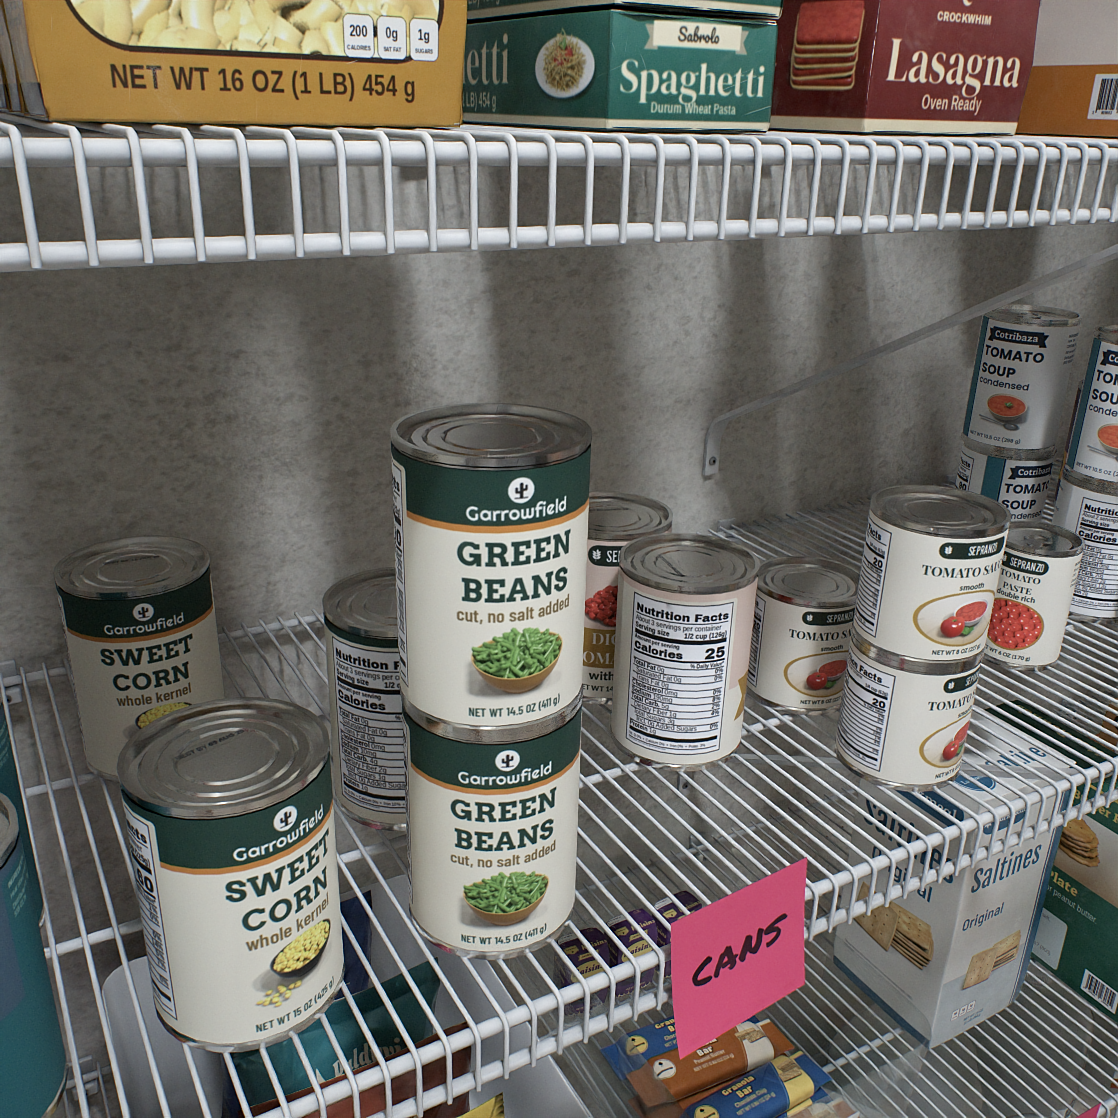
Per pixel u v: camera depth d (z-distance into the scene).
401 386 0.752
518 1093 0.713
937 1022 0.832
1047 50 0.519
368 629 0.496
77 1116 0.829
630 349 0.838
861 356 0.736
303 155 0.276
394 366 0.744
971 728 0.843
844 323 0.942
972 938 0.811
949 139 0.400
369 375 0.737
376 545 0.786
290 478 0.735
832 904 0.517
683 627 0.559
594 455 0.856
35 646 0.688
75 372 0.643
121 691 0.547
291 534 0.749
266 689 0.782
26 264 0.253
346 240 0.287
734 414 0.867
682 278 0.839
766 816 1.132
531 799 0.432
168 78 0.287
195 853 0.374
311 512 0.751
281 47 0.298
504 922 0.452
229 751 0.406
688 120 0.356
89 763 0.579
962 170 0.949
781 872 0.484
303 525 0.752
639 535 0.618
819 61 0.426
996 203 0.984
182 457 0.693
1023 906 0.835
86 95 0.279
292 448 0.728
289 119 0.306
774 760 0.900
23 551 0.664
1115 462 0.740
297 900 0.399
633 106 0.346
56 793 0.729
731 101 0.362
